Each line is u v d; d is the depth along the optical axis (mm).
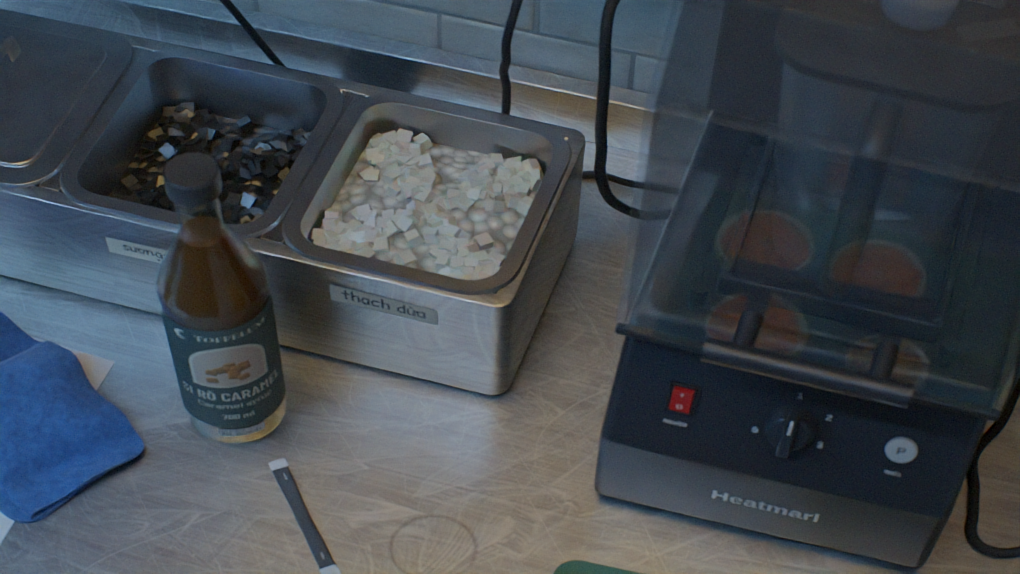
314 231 1381
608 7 1294
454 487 1378
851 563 1343
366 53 1570
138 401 1418
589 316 1475
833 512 1287
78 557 1333
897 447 1234
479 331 1346
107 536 1345
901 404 1124
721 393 1251
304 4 1574
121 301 1457
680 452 1280
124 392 1423
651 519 1364
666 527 1360
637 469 1311
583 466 1391
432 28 1555
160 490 1370
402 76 1583
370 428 1408
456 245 1370
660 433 1277
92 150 1395
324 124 1411
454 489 1377
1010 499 1378
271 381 1345
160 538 1345
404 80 1586
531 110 1573
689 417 1265
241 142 1471
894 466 1245
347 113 1419
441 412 1418
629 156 1578
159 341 1453
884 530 1289
